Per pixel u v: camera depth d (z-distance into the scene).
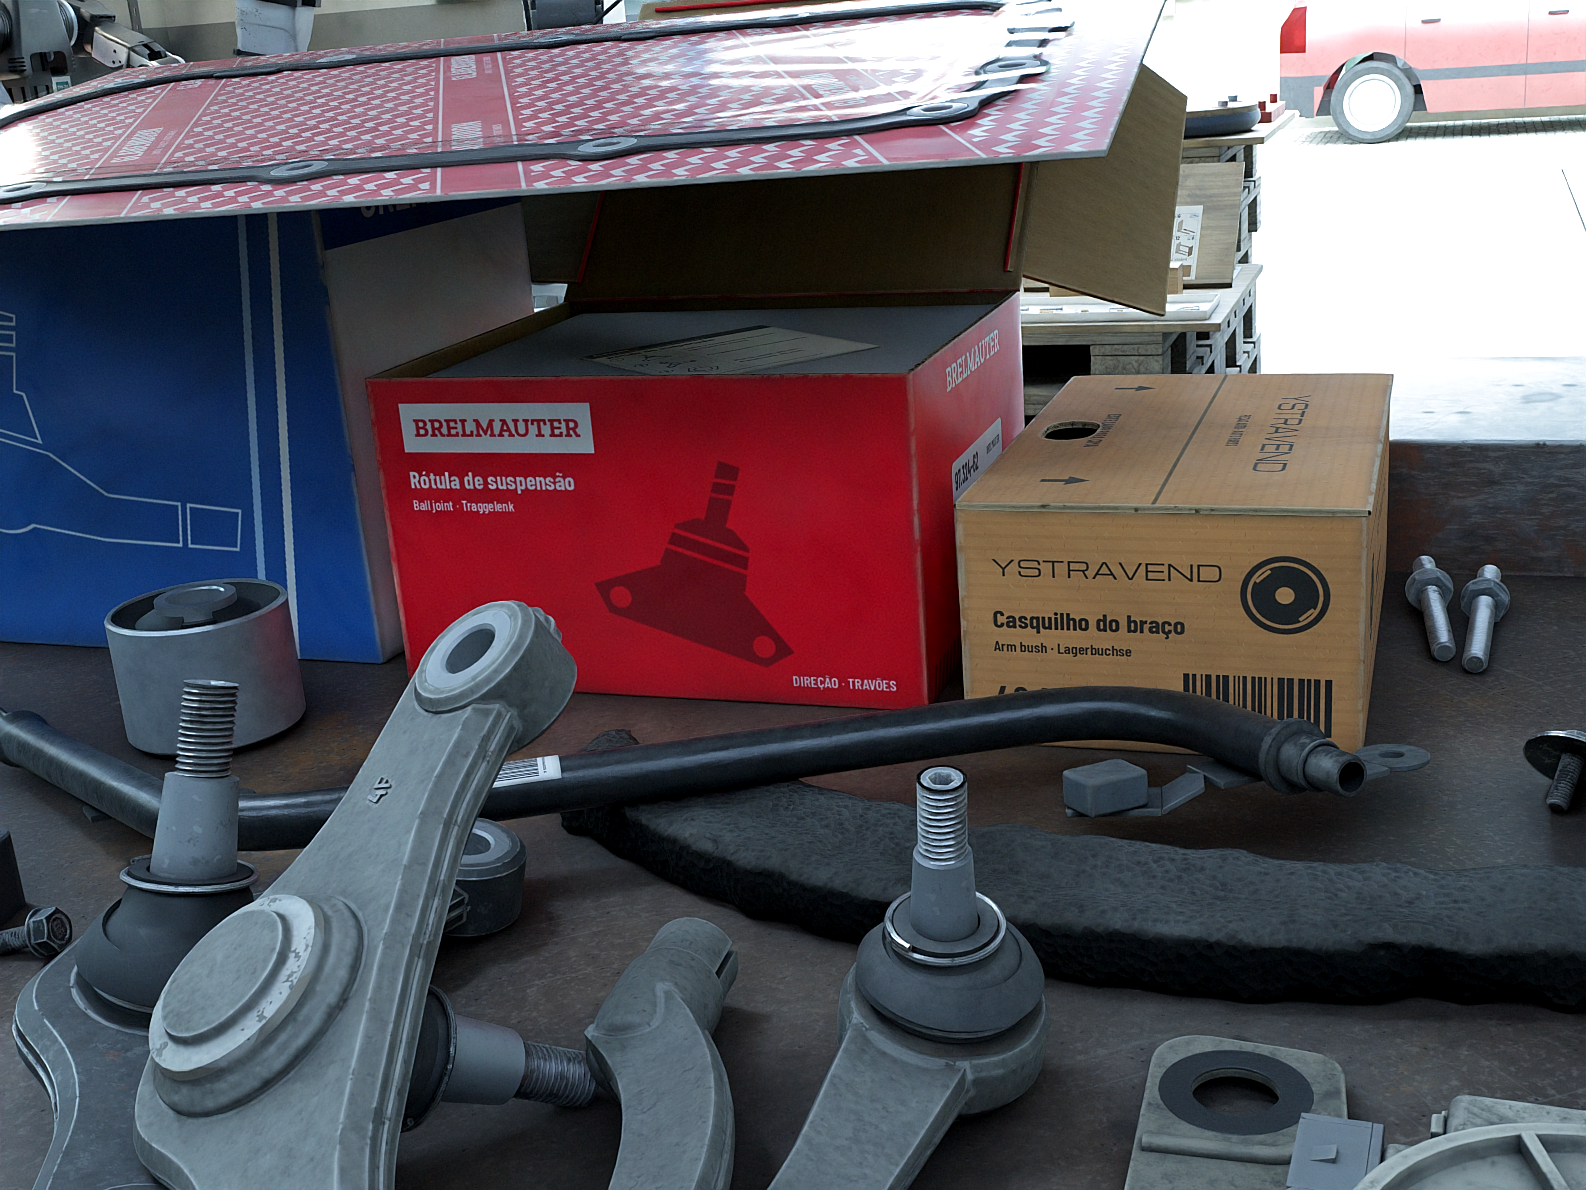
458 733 0.369
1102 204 0.725
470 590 0.623
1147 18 0.632
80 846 0.532
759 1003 0.419
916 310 0.690
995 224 0.703
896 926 0.361
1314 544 0.503
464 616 0.395
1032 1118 0.368
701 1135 0.317
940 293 0.697
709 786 0.488
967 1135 0.364
